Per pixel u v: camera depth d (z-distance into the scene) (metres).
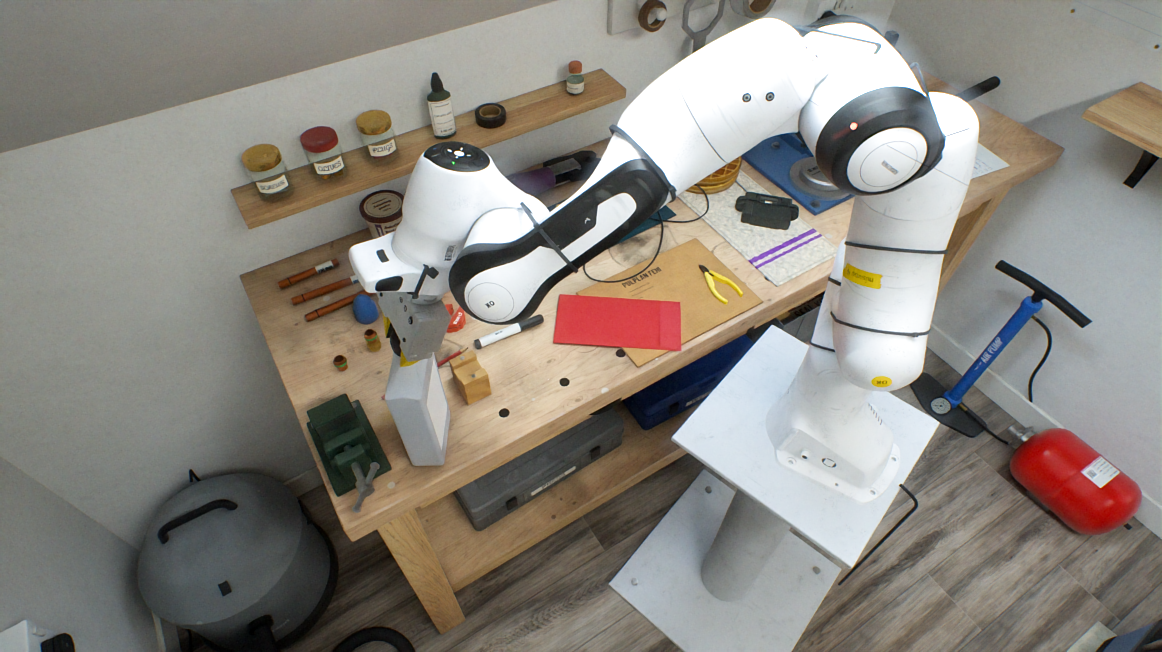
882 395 1.187
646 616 1.686
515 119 1.315
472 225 0.770
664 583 1.738
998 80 1.602
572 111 1.350
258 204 1.148
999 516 1.875
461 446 1.064
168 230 1.166
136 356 1.305
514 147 1.463
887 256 0.747
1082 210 1.660
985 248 1.927
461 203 0.711
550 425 1.106
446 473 1.033
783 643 1.648
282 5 0.772
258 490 1.460
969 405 2.109
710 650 1.636
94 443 1.394
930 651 1.651
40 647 1.067
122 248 1.144
